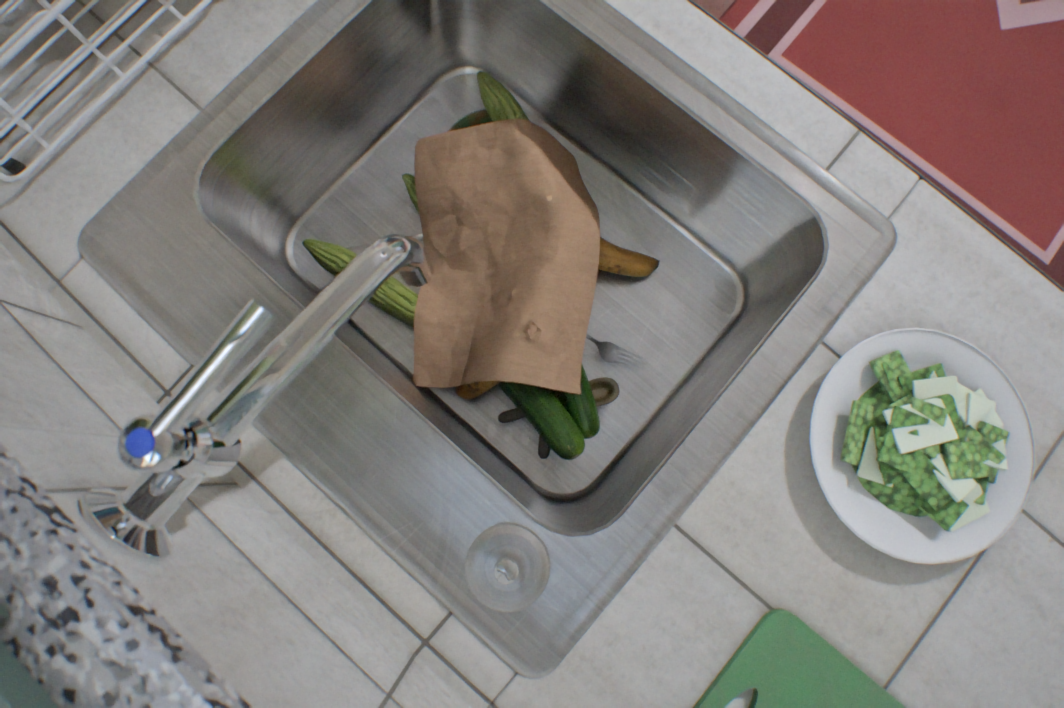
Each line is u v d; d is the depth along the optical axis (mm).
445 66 804
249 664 336
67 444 382
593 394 733
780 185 598
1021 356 568
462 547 538
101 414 454
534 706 518
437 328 722
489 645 524
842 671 511
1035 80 1490
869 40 1508
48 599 263
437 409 687
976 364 549
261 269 584
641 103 649
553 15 637
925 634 526
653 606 532
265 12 631
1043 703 516
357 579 536
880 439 521
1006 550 538
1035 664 521
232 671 319
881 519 532
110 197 597
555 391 709
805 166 596
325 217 782
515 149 701
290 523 544
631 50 620
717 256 770
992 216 1429
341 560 539
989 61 1499
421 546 538
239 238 647
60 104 589
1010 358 568
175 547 380
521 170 696
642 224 780
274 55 619
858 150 604
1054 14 1524
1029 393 562
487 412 740
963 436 524
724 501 547
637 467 618
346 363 566
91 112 589
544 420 672
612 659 524
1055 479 549
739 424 554
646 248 774
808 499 547
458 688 521
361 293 377
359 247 766
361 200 786
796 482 549
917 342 553
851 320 574
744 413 556
